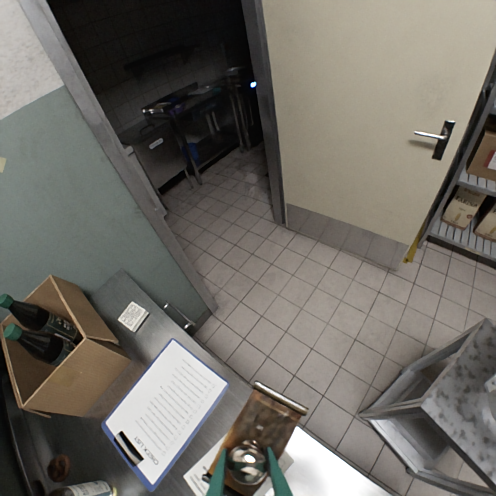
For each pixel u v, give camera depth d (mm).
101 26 1694
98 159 693
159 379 581
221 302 1706
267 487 392
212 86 2638
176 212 2533
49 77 489
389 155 1047
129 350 656
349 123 1065
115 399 566
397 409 633
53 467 462
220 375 564
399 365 1181
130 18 1830
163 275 1143
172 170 2420
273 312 1574
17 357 514
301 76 1034
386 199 1230
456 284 1382
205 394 538
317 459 409
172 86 2524
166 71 2380
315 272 1705
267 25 930
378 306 1434
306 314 1515
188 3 2142
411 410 554
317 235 1850
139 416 525
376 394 1120
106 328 593
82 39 1641
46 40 438
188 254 2085
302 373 1286
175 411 522
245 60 3014
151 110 2358
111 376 585
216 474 167
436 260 1533
